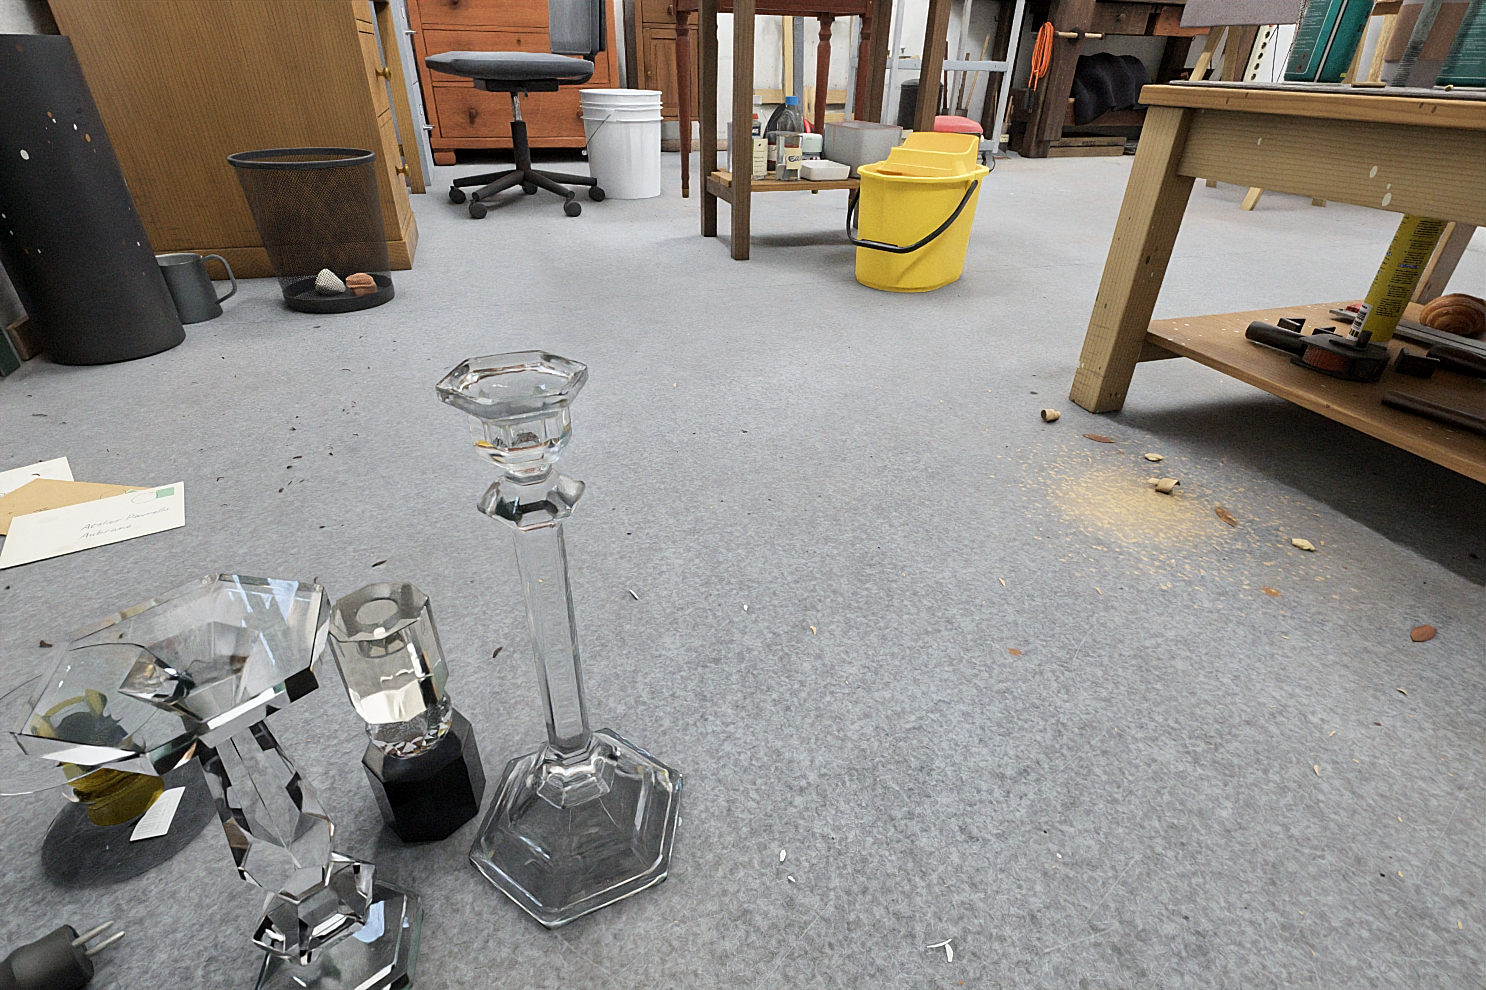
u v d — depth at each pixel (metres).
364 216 1.606
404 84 2.589
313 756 0.567
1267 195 3.211
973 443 1.057
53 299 1.175
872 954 0.450
